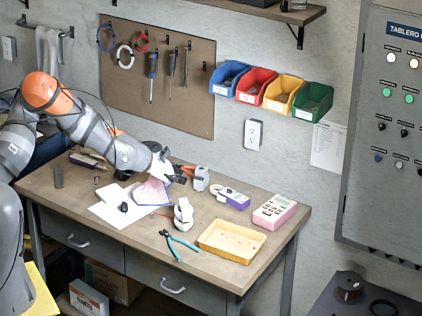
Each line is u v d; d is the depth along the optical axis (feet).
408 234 7.425
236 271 7.842
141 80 9.999
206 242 8.304
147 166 8.573
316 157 8.812
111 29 9.835
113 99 10.464
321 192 8.972
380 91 7.028
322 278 9.463
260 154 9.322
